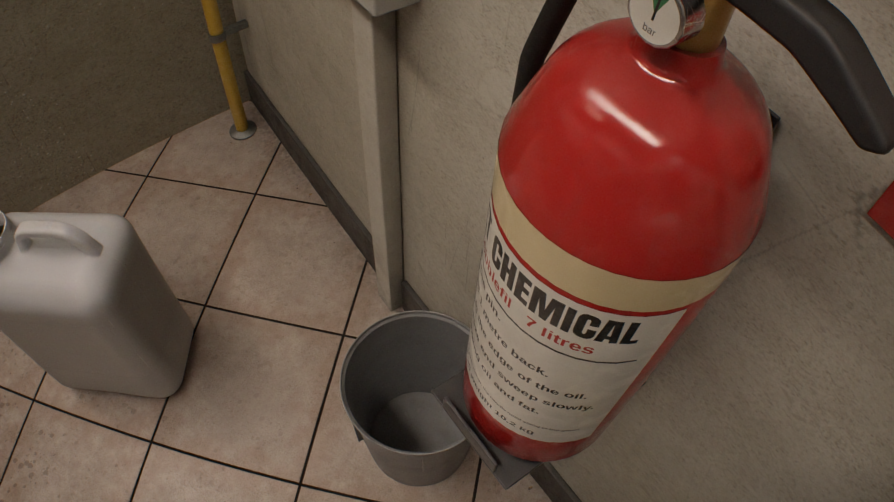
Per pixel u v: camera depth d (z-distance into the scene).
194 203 1.343
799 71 0.308
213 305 1.200
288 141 1.384
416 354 1.004
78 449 1.002
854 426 0.385
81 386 1.019
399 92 0.772
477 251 0.808
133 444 1.022
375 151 0.845
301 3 0.918
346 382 0.857
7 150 1.153
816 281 0.366
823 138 0.315
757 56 0.327
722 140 0.246
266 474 1.020
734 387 0.489
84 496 0.954
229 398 1.092
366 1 0.581
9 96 1.072
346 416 1.091
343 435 1.070
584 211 0.270
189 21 1.259
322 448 1.054
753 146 0.253
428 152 0.787
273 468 1.026
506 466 0.546
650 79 0.249
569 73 0.267
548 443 0.496
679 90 0.246
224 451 1.034
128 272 0.848
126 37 1.181
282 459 1.036
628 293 0.291
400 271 1.118
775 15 0.196
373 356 0.945
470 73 0.608
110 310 0.804
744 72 0.267
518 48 0.521
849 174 0.310
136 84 1.284
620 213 0.262
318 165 1.293
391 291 1.152
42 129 1.186
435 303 1.066
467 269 0.867
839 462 0.412
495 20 0.528
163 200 1.343
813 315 0.381
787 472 0.473
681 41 0.223
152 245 1.272
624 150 0.250
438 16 0.603
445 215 0.840
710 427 0.545
